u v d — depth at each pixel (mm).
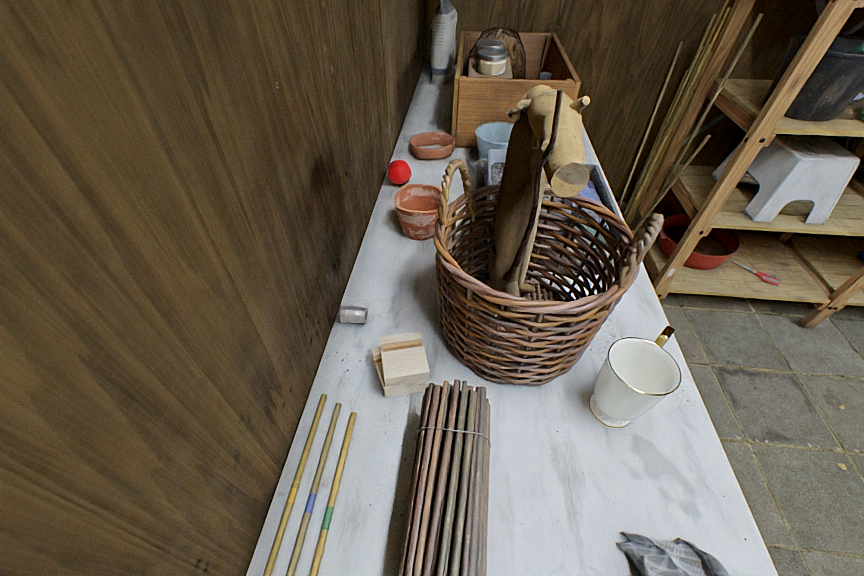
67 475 214
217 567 370
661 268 1880
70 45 198
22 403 188
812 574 1188
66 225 203
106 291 229
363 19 721
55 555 210
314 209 549
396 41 1051
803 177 1394
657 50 1577
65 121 198
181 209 286
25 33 177
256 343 412
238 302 372
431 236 833
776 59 1556
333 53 577
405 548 381
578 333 484
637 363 521
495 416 552
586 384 587
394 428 541
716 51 1473
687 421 545
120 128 230
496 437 531
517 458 511
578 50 1608
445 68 1482
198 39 290
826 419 1534
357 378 598
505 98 1020
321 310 611
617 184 2024
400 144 1159
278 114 422
